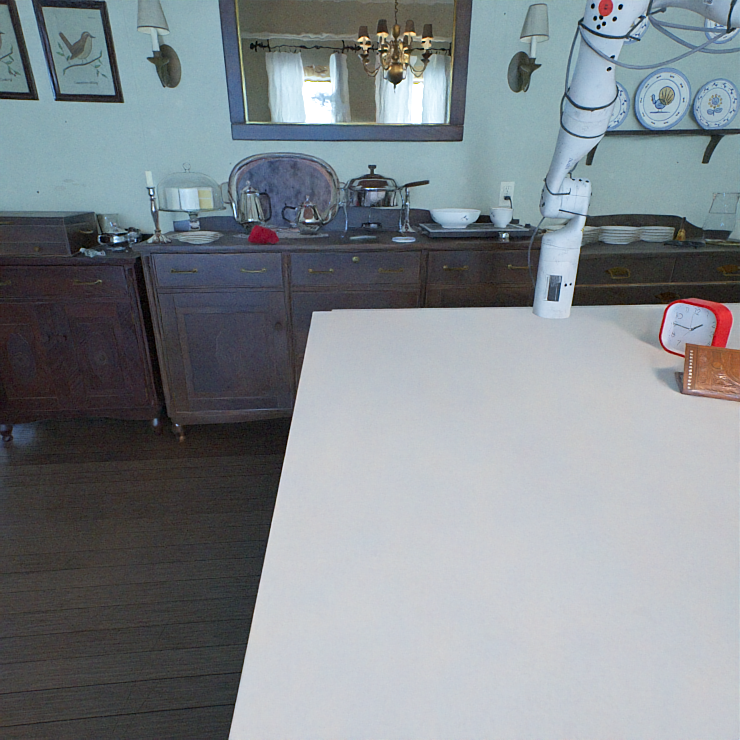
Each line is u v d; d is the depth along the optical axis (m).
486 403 0.816
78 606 1.516
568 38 2.366
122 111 2.336
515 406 0.806
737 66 2.468
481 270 2.207
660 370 0.952
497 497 0.581
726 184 2.667
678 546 0.509
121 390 2.369
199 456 2.295
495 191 2.588
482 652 0.396
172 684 1.287
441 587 0.456
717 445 0.694
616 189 2.632
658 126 2.487
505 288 2.246
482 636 0.409
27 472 2.182
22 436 2.475
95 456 2.299
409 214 2.556
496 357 1.019
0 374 2.290
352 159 2.481
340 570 0.475
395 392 0.857
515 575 0.470
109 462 2.251
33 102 2.300
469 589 0.454
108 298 2.201
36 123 2.330
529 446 0.689
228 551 1.724
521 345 1.089
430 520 0.543
